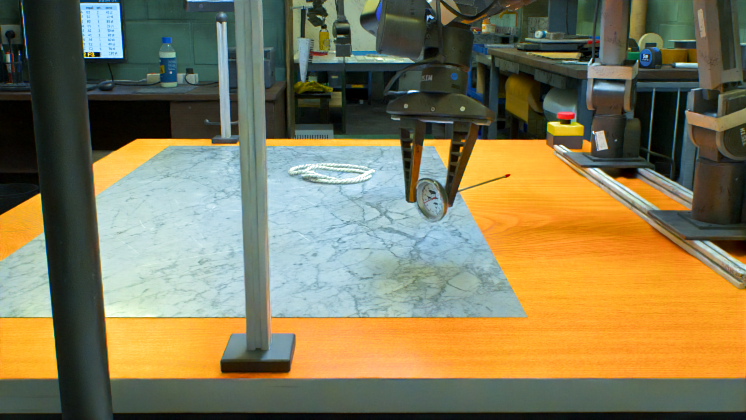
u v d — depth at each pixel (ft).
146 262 3.217
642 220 3.910
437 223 3.832
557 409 2.237
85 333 1.544
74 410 1.576
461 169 3.156
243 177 2.172
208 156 5.606
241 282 2.982
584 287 2.947
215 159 5.492
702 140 3.468
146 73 12.128
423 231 3.690
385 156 5.629
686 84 7.871
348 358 2.333
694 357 2.348
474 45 18.173
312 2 17.471
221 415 2.267
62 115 1.441
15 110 11.664
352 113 28.163
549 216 3.981
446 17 3.114
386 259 3.267
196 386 2.210
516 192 4.516
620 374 2.235
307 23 17.572
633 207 4.062
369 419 2.275
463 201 4.284
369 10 3.885
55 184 1.467
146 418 2.267
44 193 1.481
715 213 3.435
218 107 10.280
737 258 3.304
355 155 5.664
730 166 3.376
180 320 2.618
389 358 2.334
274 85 11.414
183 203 4.218
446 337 2.487
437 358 2.335
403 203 4.234
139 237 3.576
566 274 3.094
